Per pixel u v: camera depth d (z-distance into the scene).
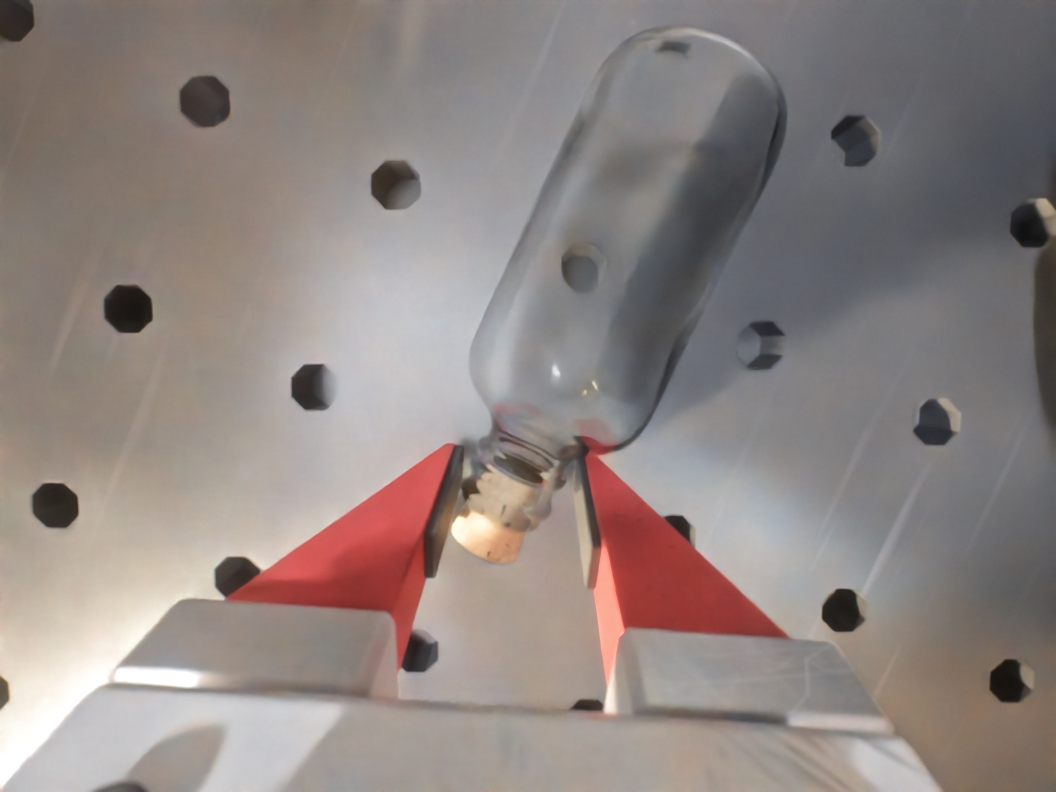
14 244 0.109
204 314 0.111
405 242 0.110
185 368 0.112
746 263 0.111
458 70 0.107
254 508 0.114
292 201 0.109
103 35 0.106
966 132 0.109
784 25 0.107
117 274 0.110
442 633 0.116
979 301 0.112
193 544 0.114
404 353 0.112
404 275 0.110
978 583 0.116
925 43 0.108
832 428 0.113
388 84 0.107
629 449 0.114
